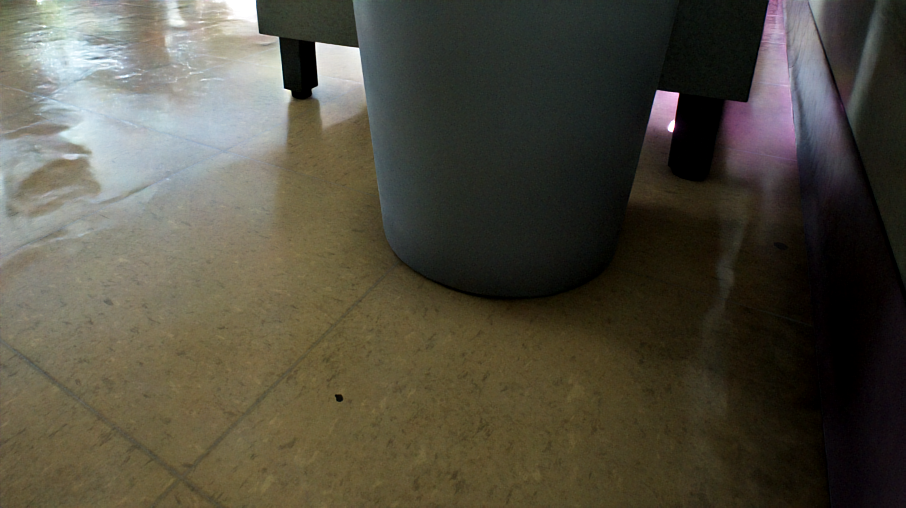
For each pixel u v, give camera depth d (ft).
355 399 1.135
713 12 1.726
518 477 0.975
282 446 1.040
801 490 0.943
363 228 1.724
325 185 1.988
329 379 1.184
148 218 1.805
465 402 1.122
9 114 2.734
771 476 0.967
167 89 3.050
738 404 1.104
